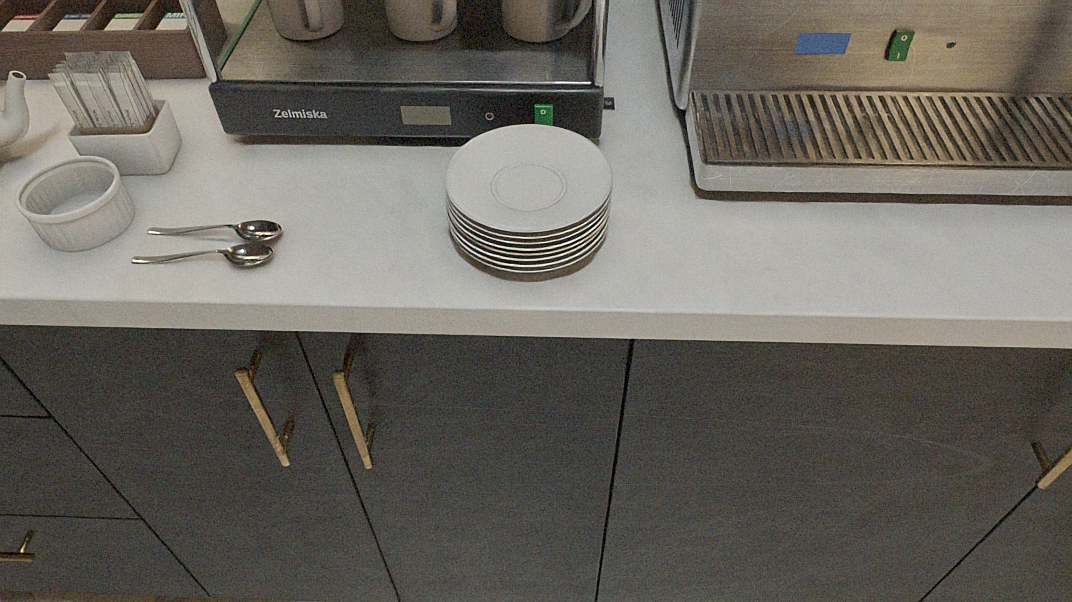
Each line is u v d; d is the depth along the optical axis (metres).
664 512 0.978
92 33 0.860
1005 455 0.842
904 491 0.912
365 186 0.763
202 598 1.384
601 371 0.756
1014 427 0.800
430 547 1.089
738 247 0.697
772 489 0.921
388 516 1.020
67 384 0.812
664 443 0.852
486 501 0.975
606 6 0.682
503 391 0.789
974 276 0.668
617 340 0.718
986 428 0.803
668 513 0.980
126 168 0.771
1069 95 0.766
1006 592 1.126
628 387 0.775
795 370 0.741
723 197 0.744
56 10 0.917
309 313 0.667
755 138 0.725
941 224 0.714
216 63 0.747
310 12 0.745
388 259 0.693
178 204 0.749
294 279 0.678
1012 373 0.731
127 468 0.948
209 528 1.072
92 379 0.803
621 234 0.711
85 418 0.863
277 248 0.705
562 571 1.135
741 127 0.737
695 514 0.979
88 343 0.755
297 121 0.780
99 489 0.995
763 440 0.839
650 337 0.673
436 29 0.779
